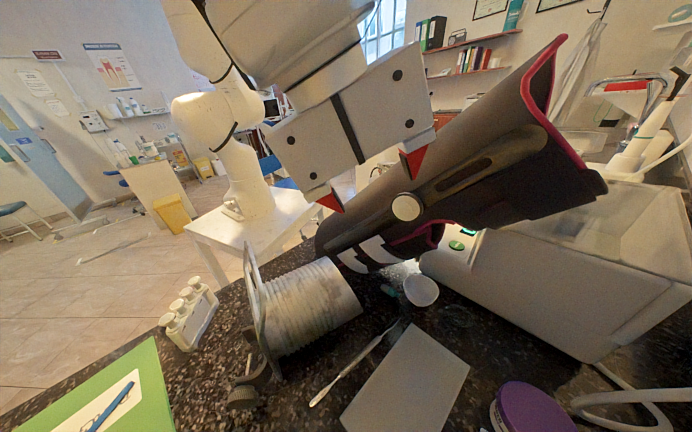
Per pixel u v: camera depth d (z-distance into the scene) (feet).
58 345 4.249
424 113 0.453
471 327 0.921
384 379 0.761
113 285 5.628
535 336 0.859
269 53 0.222
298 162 0.501
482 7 7.571
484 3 7.492
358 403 0.713
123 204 11.224
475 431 0.654
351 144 0.474
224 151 1.859
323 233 1.158
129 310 4.802
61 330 4.564
